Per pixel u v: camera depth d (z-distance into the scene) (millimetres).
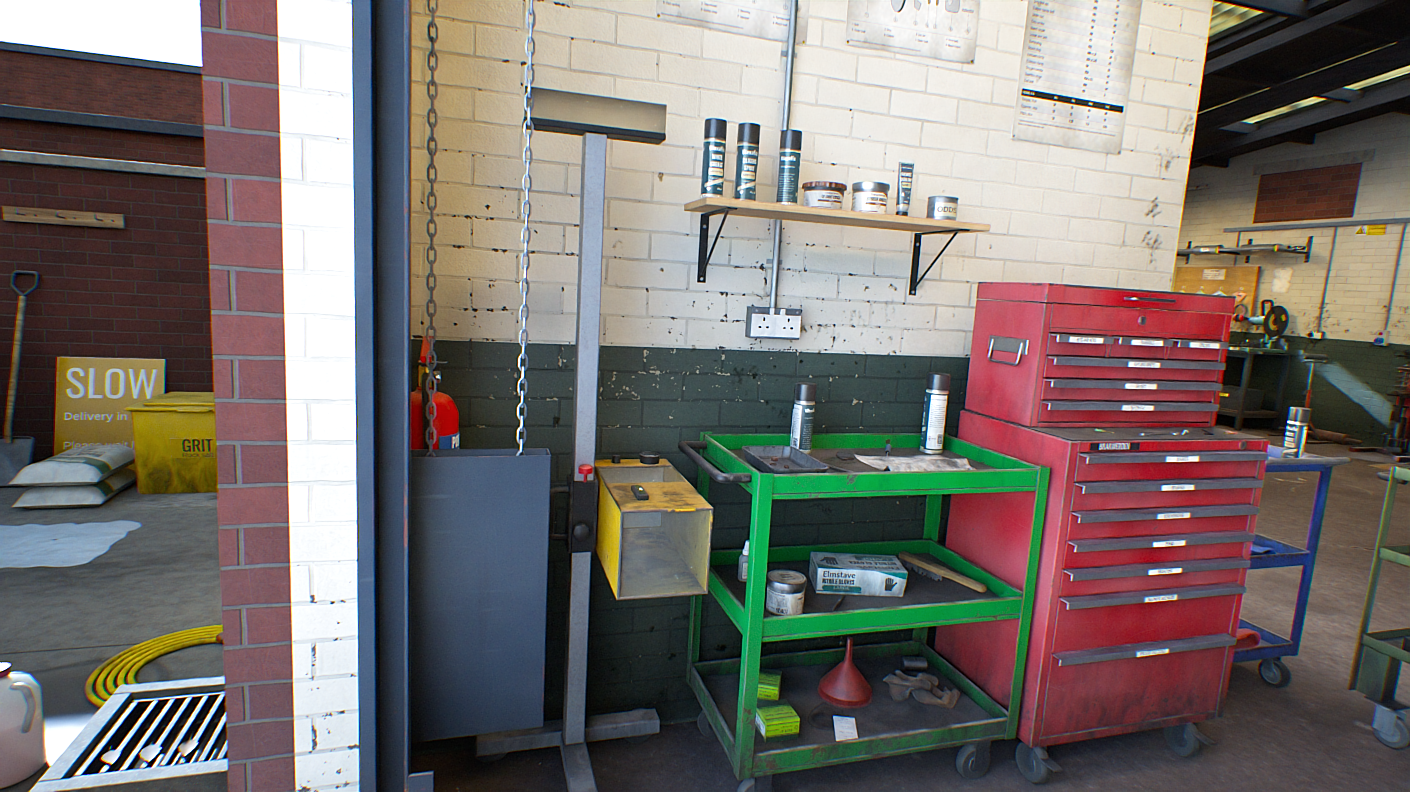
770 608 1835
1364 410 7964
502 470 1542
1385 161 7809
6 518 3551
